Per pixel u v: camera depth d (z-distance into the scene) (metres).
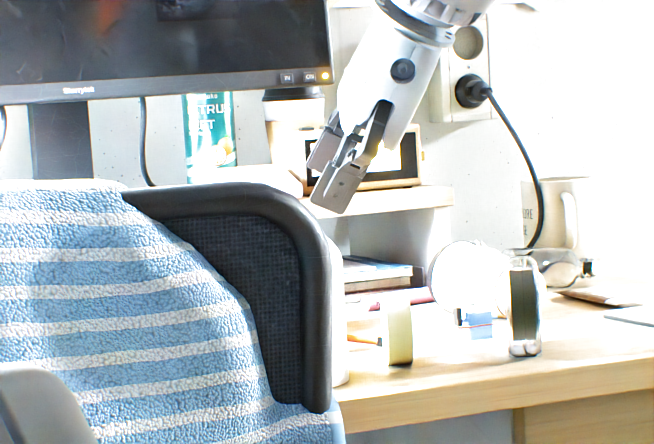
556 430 1.297
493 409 1.243
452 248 1.541
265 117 1.779
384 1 1.396
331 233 1.894
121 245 1.020
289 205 1.068
